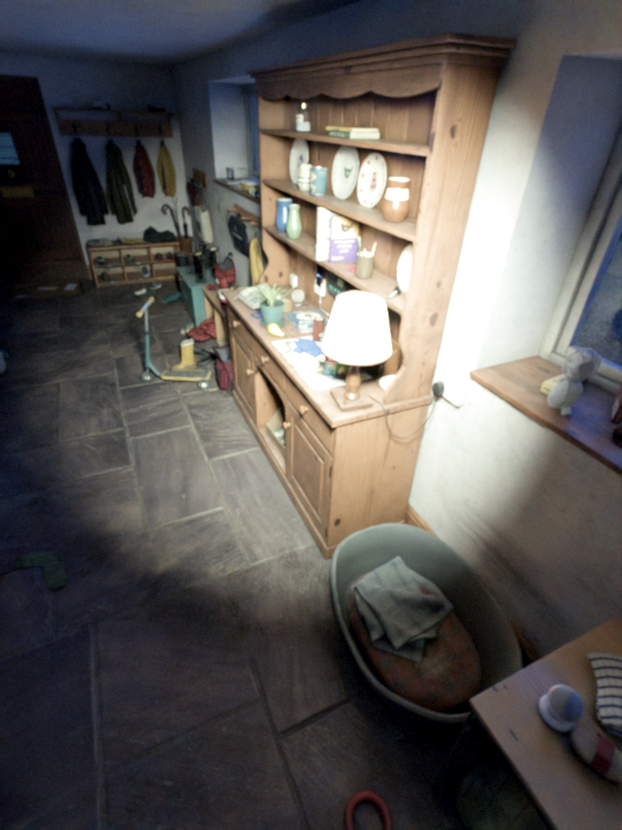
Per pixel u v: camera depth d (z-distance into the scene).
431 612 1.882
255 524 2.374
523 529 1.601
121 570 2.117
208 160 4.371
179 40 3.033
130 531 2.311
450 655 1.746
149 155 5.228
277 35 2.511
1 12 2.373
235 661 1.783
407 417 1.894
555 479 1.428
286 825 1.383
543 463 1.458
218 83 3.877
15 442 2.895
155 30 2.683
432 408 1.844
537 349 1.747
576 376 1.324
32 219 5.124
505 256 1.420
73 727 1.583
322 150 2.253
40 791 1.437
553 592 1.539
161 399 3.371
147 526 2.346
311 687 1.710
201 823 1.382
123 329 4.415
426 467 2.073
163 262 5.880
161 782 1.462
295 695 1.685
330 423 1.722
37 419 3.110
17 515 2.382
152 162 5.276
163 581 2.074
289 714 1.632
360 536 2.026
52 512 2.405
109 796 1.431
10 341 4.118
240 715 1.625
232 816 1.396
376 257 2.015
